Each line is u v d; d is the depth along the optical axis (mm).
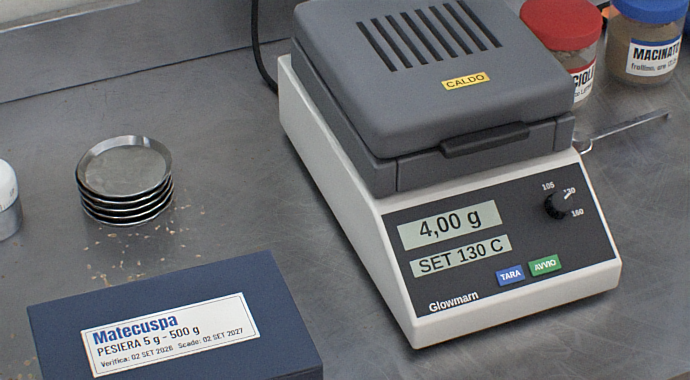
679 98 1362
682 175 1265
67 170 1264
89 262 1166
